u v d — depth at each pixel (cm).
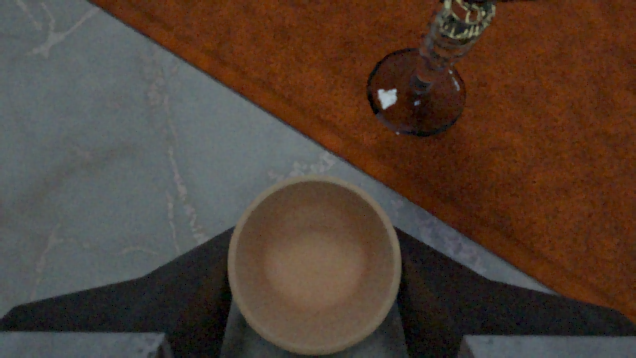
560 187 14.7
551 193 14.6
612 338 5.5
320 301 12.4
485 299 6.7
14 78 17.3
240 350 13.8
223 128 16.3
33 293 14.6
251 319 9.0
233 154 15.9
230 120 16.4
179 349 6.1
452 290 7.0
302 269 13.2
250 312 9.1
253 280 10.3
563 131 15.3
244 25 17.2
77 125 16.5
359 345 13.7
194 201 15.4
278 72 16.5
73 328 5.9
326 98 16.1
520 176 14.9
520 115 15.6
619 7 16.9
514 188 14.7
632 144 15.1
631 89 15.8
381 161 15.2
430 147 15.3
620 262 13.9
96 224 15.2
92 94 16.9
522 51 16.4
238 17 17.3
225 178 15.6
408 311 8.7
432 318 6.9
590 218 14.3
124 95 16.9
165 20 17.4
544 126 15.4
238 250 9.6
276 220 12.5
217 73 16.6
